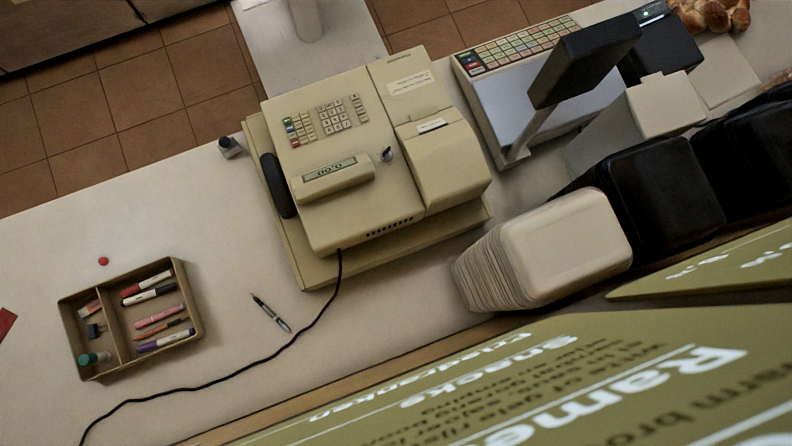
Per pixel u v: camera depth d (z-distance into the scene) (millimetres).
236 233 1265
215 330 1225
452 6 2359
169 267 1247
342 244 1073
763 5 1369
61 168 2230
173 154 2239
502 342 508
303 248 1151
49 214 1275
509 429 218
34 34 2041
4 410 1194
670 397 181
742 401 154
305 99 1121
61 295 1240
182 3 2185
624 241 719
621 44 701
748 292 322
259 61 2296
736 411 149
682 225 737
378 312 1231
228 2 2365
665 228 738
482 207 1166
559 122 1195
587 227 724
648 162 754
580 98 1205
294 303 1236
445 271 1248
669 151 755
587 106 1201
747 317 244
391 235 1156
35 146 2247
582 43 694
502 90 1209
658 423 162
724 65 1339
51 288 1243
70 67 2311
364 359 1213
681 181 749
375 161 1071
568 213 726
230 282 1245
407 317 1229
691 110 932
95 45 2317
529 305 737
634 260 817
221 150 1254
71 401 1197
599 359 279
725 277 374
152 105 2279
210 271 1249
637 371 228
